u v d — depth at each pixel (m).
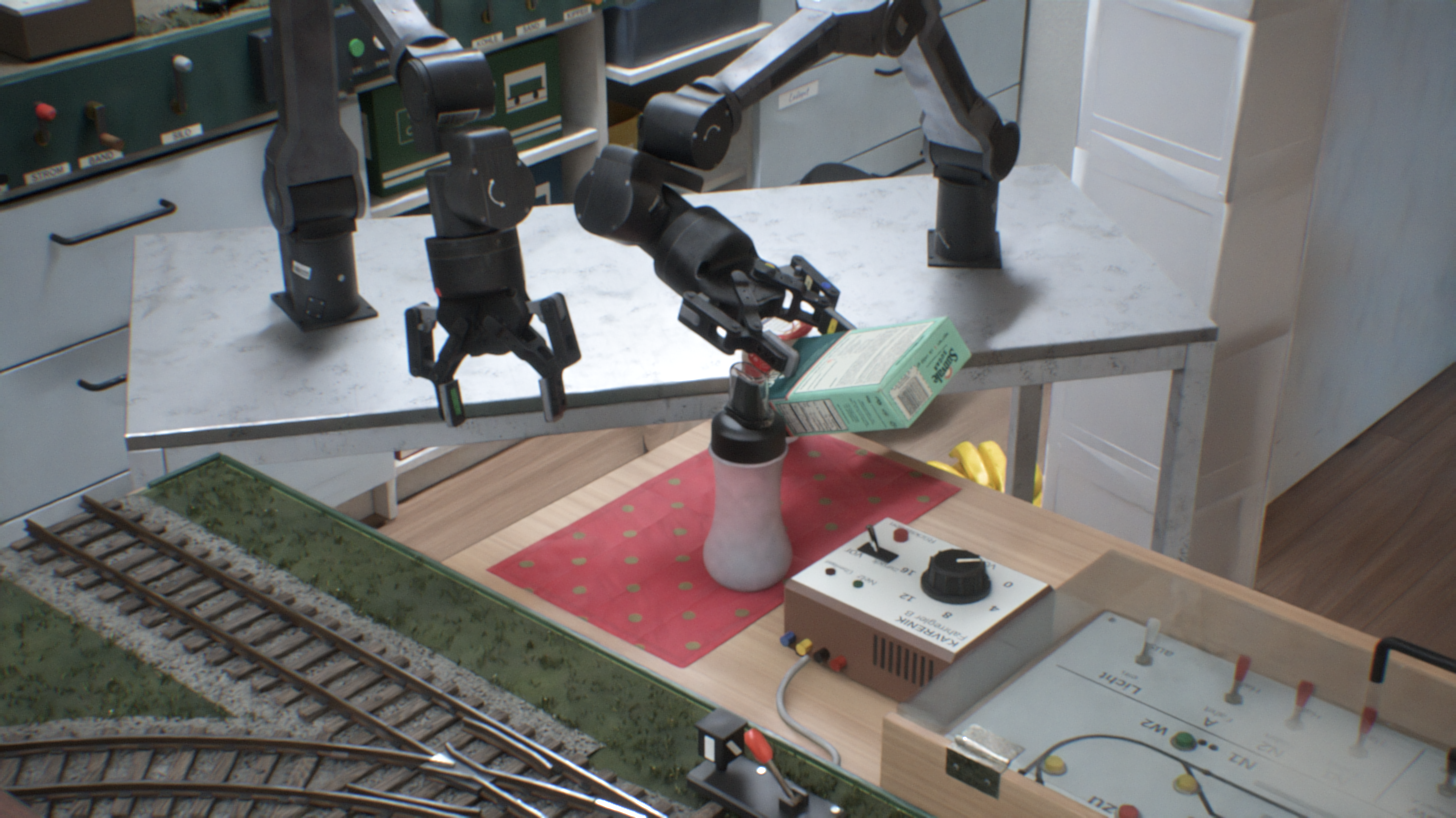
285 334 2.014
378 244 2.209
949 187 2.138
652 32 3.314
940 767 1.318
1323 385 3.337
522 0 3.102
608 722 1.393
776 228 2.258
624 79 3.302
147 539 1.580
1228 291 2.656
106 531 1.594
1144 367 2.048
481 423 1.908
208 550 1.570
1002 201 2.328
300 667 1.436
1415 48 3.152
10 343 2.630
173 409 1.876
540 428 1.925
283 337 2.008
